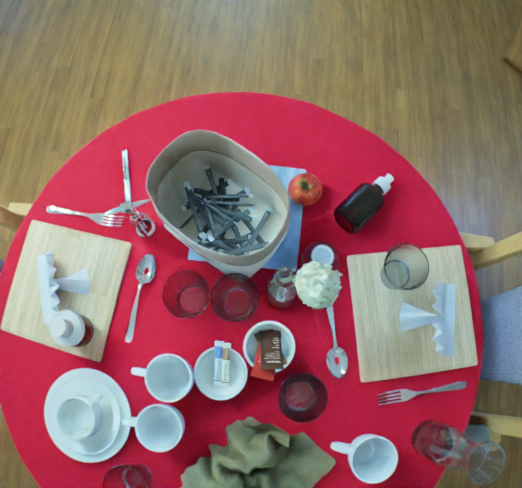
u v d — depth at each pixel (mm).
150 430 815
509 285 1656
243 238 914
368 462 815
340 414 855
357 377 870
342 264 921
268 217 943
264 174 822
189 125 999
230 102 1009
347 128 989
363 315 885
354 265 908
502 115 1825
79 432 826
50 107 1880
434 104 1838
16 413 863
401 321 872
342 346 885
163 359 822
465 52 1903
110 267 918
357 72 1878
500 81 1866
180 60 1911
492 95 1849
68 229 942
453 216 1724
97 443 832
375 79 1869
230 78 1882
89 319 869
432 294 891
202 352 888
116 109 1864
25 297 907
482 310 1042
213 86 1875
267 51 1911
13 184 1800
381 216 942
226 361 839
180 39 1939
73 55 1943
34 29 1996
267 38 1928
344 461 833
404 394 857
